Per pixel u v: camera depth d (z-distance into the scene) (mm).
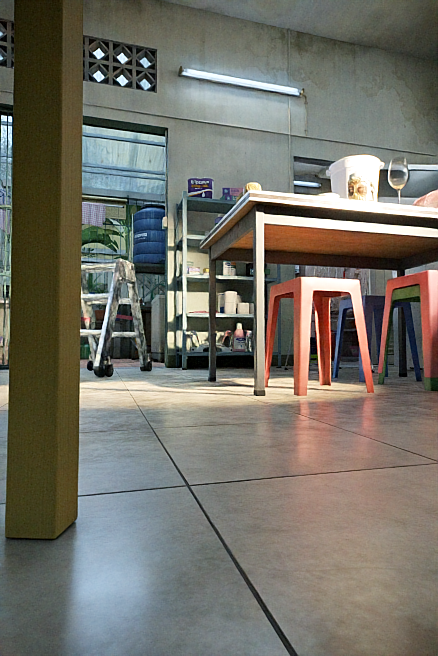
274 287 1825
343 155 4275
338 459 671
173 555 363
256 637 261
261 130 4024
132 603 296
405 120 4500
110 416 1094
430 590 312
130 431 898
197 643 256
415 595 306
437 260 2284
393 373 2866
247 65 4029
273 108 4084
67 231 418
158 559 357
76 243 438
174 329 3727
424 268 2834
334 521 434
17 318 403
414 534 404
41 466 394
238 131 3975
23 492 395
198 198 3484
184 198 3449
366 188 1732
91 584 320
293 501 489
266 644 255
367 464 643
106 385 1992
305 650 251
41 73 412
